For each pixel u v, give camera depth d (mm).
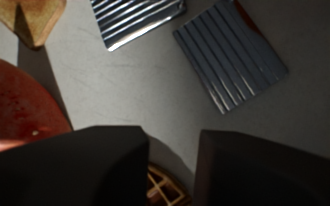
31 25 334
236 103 248
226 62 256
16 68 304
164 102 279
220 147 60
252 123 250
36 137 278
